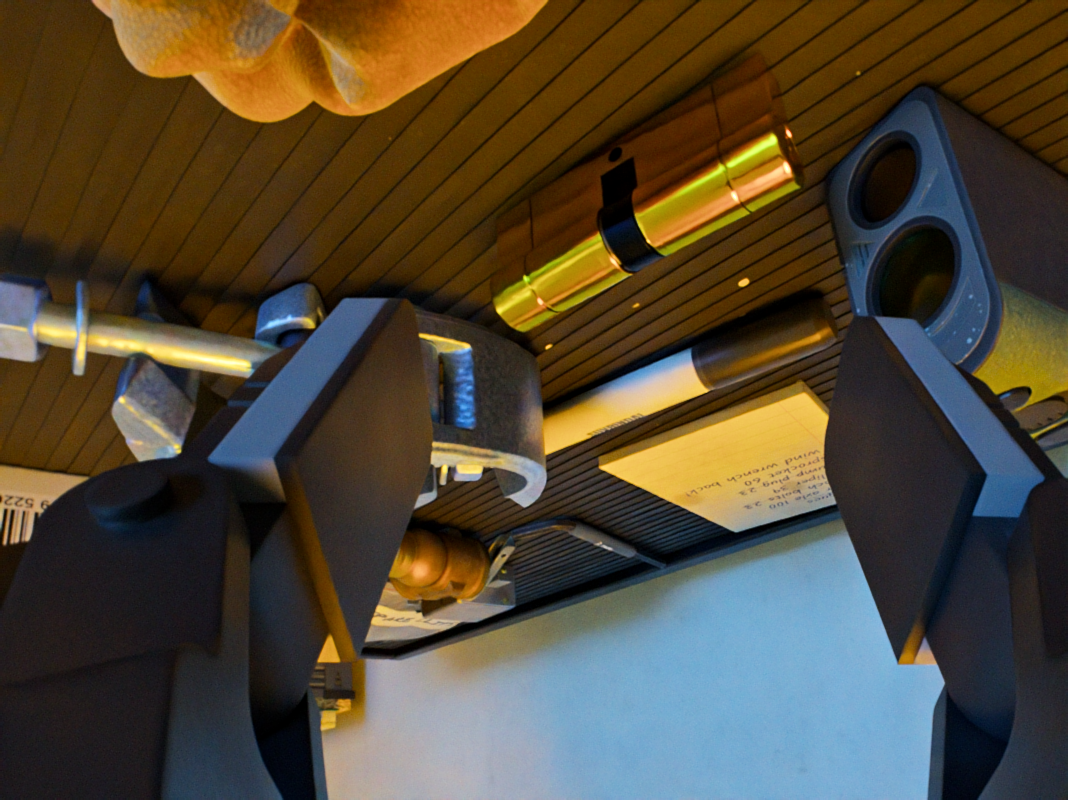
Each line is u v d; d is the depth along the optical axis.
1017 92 0.165
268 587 0.051
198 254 0.184
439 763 0.775
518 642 0.717
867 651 0.489
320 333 0.069
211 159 0.155
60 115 0.139
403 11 0.106
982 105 0.169
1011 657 0.054
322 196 0.171
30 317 0.161
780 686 0.528
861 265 0.175
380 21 0.104
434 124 0.157
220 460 0.051
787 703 0.522
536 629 0.702
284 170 0.162
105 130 0.144
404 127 0.157
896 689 0.473
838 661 0.502
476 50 0.118
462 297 0.219
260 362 0.193
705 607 0.580
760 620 0.546
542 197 0.179
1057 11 0.145
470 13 0.114
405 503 0.080
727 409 0.312
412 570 0.381
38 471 0.278
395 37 0.106
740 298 0.237
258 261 0.189
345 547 0.062
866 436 0.079
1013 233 0.156
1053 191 0.180
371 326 0.070
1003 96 0.166
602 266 0.165
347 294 0.208
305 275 0.199
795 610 0.529
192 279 0.192
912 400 0.066
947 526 0.059
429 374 0.205
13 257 0.173
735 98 0.150
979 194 0.152
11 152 0.144
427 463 0.090
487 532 0.430
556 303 0.175
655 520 0.446
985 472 0.056
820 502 0.430
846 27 0.145
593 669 0.647
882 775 0.470
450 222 0.187
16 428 0.248
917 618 0.066
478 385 0.215
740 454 0.348
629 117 0.162
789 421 0.319
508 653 0.724
